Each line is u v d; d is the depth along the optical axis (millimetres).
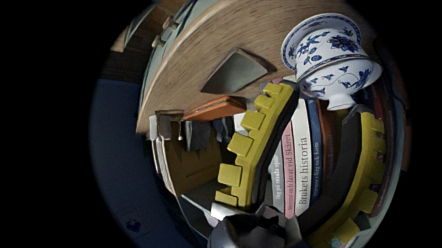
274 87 53
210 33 54
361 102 91
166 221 694
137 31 175
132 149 605
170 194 714
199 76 114
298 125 139
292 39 55
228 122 415
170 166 298
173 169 306
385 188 59
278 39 69
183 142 368
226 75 115
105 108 322
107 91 314
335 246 95
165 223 669
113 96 393
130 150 582
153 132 202
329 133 117
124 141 530
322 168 133
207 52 76
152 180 742
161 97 135
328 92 57
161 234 544
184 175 344
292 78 138
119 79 406
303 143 137
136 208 450
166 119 232
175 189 291
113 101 402
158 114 188
